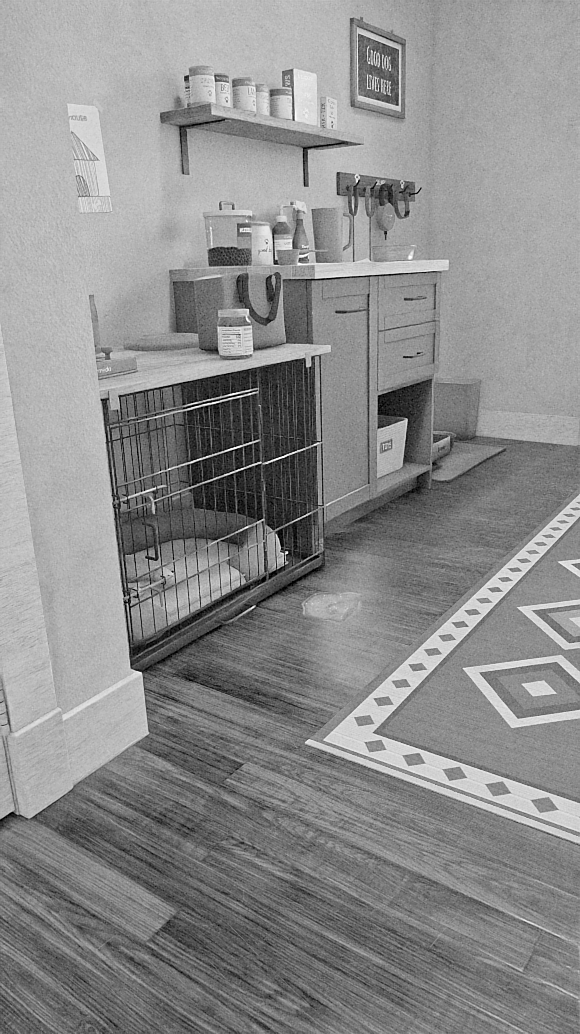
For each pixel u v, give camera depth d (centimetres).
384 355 267.4
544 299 373.3
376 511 292.7
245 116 238.9
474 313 395.0
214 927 111.2
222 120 235.0
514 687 169.7
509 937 108.0
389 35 333.4
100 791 141.0
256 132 260.8
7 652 125.8
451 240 391.3
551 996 99.2
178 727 159.8
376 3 325.3
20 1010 99.7
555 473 335.4
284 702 167.6
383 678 175.2
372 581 229.1
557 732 153.3
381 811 133.5
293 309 229.3
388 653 187.0
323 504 234.2
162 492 260.4
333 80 308.8
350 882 118.5
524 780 139.6
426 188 387.5
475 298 392.5
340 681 175.2
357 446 261.8
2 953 108.2
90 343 132.4
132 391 160.1
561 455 365.0
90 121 217.3
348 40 312.9
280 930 110.4
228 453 260.0
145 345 220.2
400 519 282.8
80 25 209.9
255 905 114.8
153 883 119.6
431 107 378.6
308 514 227.4
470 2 355.4
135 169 233.2
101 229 226.3
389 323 265.3
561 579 225.2
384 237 361.0
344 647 190.6
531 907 112.9
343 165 324.0
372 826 130.0
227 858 124.1
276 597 220.4
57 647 136.9
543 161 356.5
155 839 128.7
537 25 342.4
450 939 108.0
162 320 252.3
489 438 403.8
